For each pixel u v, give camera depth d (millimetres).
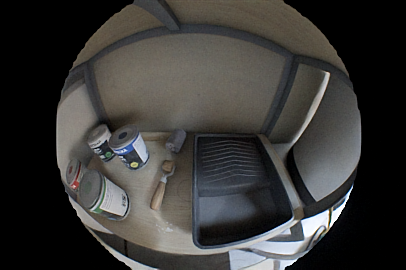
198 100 356
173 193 236
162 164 278
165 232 150
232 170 275
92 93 222
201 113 396
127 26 83
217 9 88
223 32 189
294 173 332
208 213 201
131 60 215
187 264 256
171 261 255
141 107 346
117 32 84
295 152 377
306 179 256
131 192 208
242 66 275
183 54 239
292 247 233
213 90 334
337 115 134
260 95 350
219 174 265
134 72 247
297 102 365
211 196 236
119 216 128
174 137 330
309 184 235
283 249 260
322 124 216
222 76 300
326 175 166
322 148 204
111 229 97
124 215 144
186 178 277
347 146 88
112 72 218
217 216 196
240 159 303
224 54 247
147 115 375
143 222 155
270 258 161
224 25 166
